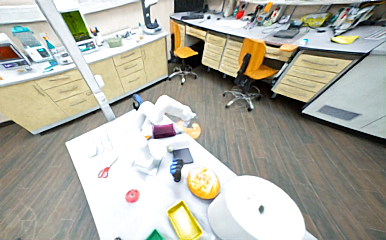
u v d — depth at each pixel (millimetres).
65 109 2343
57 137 2390
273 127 2162
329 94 1894
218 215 615
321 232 1424
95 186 978
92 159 1114
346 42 1697
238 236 547
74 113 2459
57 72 1994
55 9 790
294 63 1907
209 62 2795
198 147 1103
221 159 1905
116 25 2603
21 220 1676
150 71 2811
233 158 1901
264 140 2037
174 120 2431
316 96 1965
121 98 2940
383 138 1870
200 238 761
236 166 1830
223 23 2518
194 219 767
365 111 1797
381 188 1627
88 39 2182
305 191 1621
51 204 1740
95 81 1074
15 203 1794
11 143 2373
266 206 491
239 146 2008
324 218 1483
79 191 1798
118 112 2677
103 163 1084
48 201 1765
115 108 2756
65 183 1881
